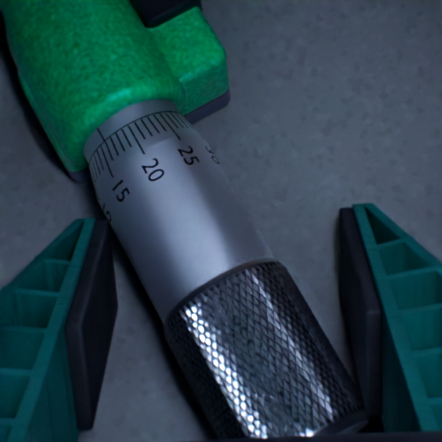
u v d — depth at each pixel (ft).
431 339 0.396
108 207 0.483
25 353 0.398
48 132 0.512
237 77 0.567
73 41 0.487
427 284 0.423
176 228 0.459
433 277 0.423
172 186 0.465
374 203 0.539
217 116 0.560
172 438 0.507
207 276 0.451
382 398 0.416
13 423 0.336
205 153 0.484
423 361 0.361
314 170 0.547
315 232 0.536
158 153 0.471
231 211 0.469
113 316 0.497
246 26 0.577
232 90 0.565
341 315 0.522
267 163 0.550
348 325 0.479
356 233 0.465
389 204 0.539
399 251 0.450
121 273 0.535
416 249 0.441
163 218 0.462
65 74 0.486
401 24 0.571
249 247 0.462
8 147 0.562
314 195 0.543
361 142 0.551
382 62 0.565
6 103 0.570
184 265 0.455
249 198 0.544
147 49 0.496
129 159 0.472
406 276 0.418
